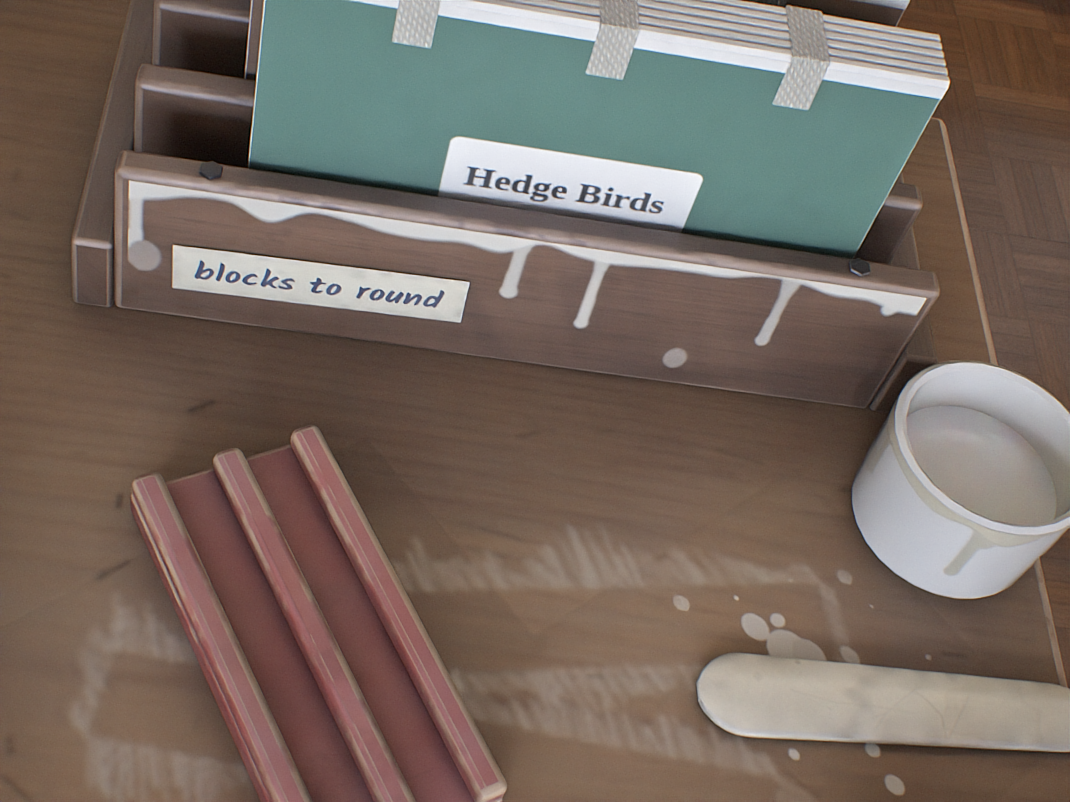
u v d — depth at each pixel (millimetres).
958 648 551
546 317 566
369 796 466
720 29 493
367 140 520
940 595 563
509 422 571
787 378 592
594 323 568
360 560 503
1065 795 525
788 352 580
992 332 1679
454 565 530
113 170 560
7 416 531
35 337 552
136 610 498
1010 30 2009
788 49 493
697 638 533
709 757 507
